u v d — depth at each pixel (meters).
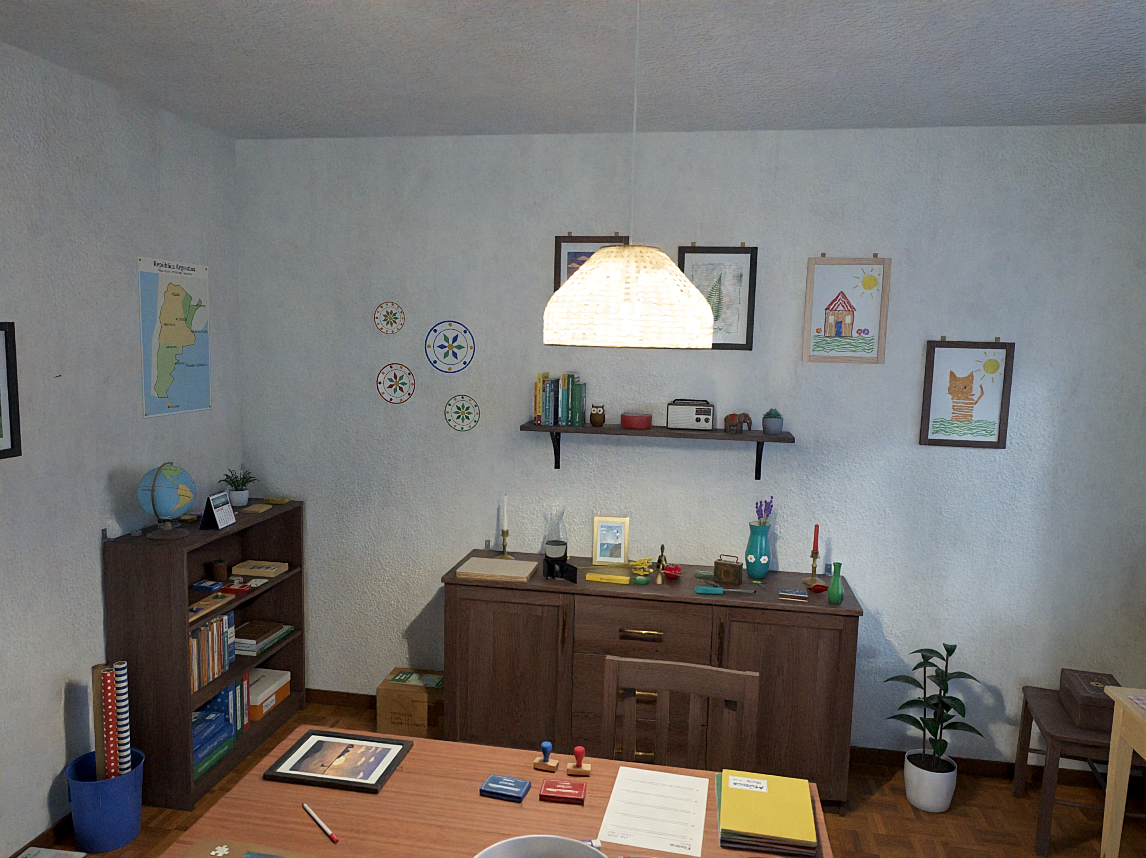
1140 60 2.366
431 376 3.618
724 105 2.927
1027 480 3.236
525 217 3.465
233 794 1.794
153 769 3.006
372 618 3.803
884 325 3.242
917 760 3.194
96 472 2.914
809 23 2.155
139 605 2.936
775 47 2.337
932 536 3.323
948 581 3.332
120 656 2.975
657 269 1.751
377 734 2.078
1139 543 3.191
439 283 3.563
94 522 2.915
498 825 1.706
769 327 3.342
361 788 1.815
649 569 3.395
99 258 2.881
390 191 3.555
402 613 3.773
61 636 2.788
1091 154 3.066
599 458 3.528
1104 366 3.141
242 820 1.700
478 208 3.496
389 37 2.336
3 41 2.452
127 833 2.795
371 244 3.597
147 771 3.011
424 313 3.591
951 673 3.141
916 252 3.212
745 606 3.015
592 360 3.485
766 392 3.373
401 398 3.642
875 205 3.218
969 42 2.260
